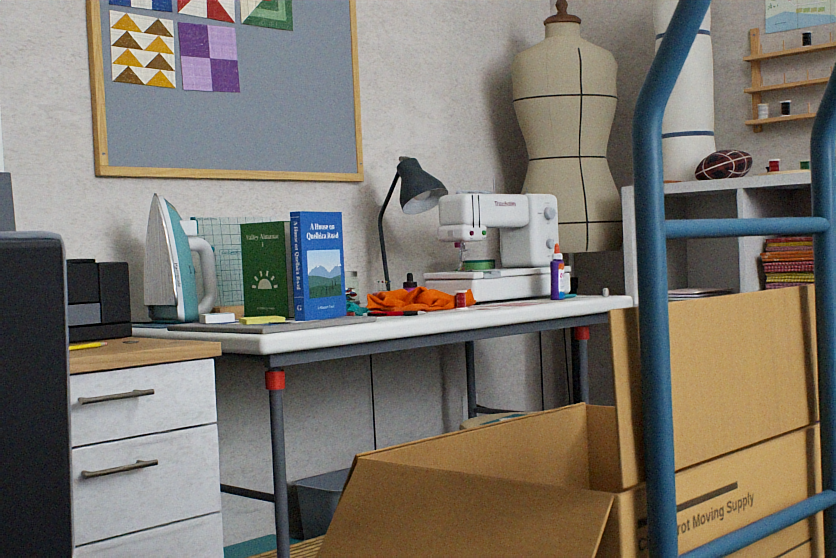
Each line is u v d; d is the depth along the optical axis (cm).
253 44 272.1
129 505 174.4
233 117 267.4
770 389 109.7
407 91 314.4
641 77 341.2
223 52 265.1
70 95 238.4
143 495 176.2
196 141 259.5
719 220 97.8
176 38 255.8
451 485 100.8
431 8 322.1
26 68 231.2
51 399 98.2
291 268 224.3
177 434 181.0
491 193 292.2
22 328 96.2
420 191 277.8
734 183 286.9
